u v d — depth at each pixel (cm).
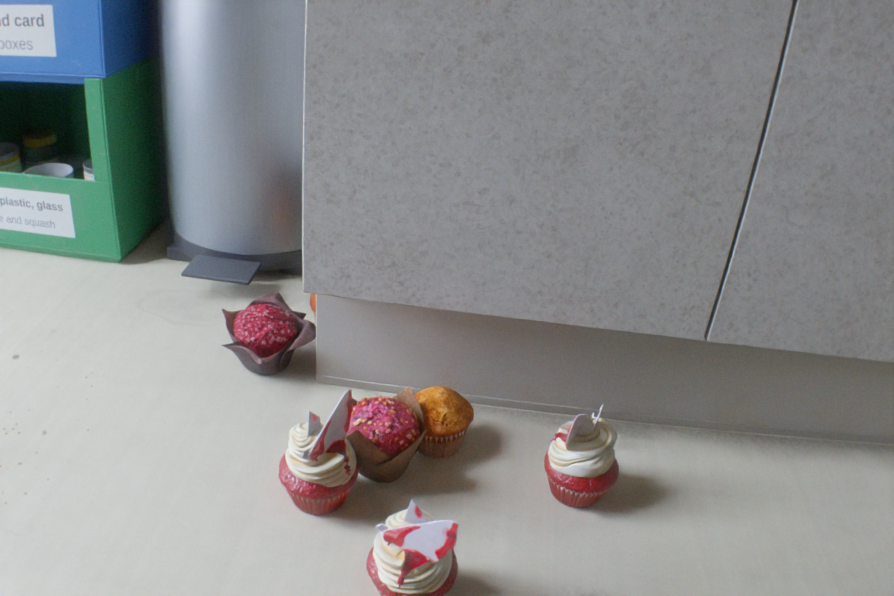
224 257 101.1
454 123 63.1
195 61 88.5
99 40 87.0
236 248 100.5
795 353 78.0
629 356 79.7
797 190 63.3
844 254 65.9
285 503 67.6
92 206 98.5
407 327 80.1
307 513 66.6
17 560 56.5
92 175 103.3
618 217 66.1
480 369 82.0
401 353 81.8
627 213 65.8
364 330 80.7
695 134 61.7
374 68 61.2
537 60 59.9
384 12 58.8
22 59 88.5
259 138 93.1
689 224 65.8
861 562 65.9
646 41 58.3
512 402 83.7
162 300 96.4
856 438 83.0
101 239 101.0
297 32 88.3
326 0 58.6
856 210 63.7
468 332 79.8
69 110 123.1
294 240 102.4
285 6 85.9
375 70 61.3
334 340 81.7
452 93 61.8
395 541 55.8
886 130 59.7
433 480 72.6
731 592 62.4
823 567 65.3
